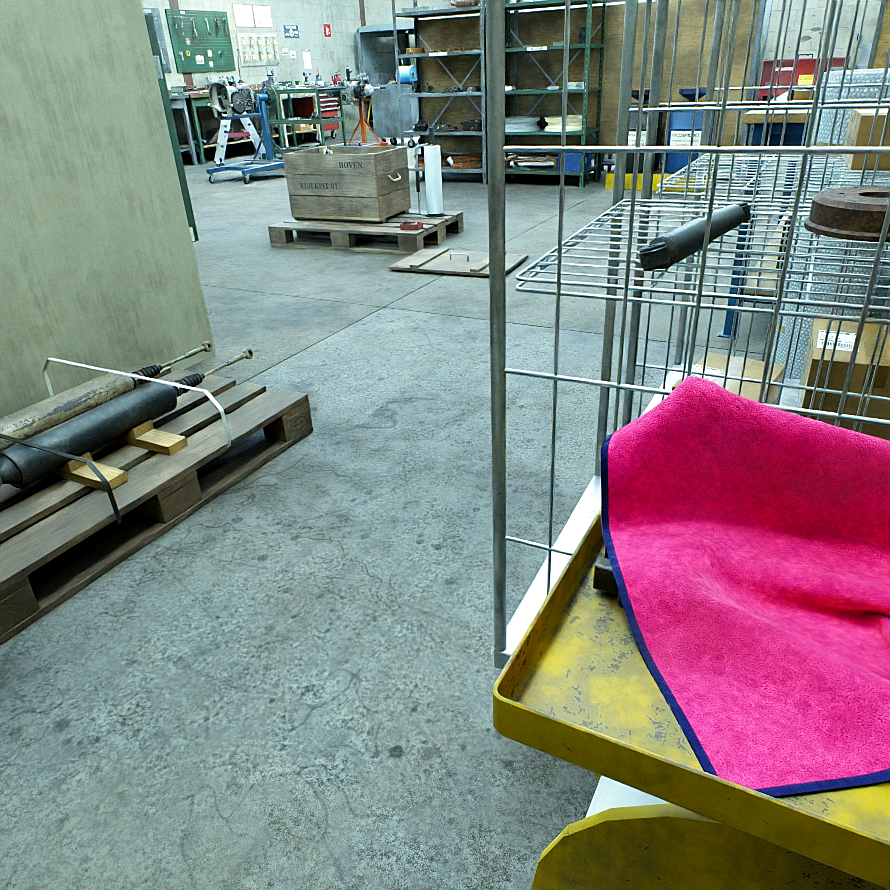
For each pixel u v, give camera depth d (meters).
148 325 2.878
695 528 0.576
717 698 0.466
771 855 0.517
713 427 0.554
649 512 0.584
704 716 0.453
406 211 5.314
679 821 0.546
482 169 7.368
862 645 0.501
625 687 0.480
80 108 2.457
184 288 3.004
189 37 10.445
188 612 1.682
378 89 10.779
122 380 2.298
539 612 0.502
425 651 1.537
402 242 4.748
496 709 0.443
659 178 6.544
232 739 1.355
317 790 1.251
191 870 1.135
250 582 1.771
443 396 2.713
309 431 2.478
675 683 0.478
